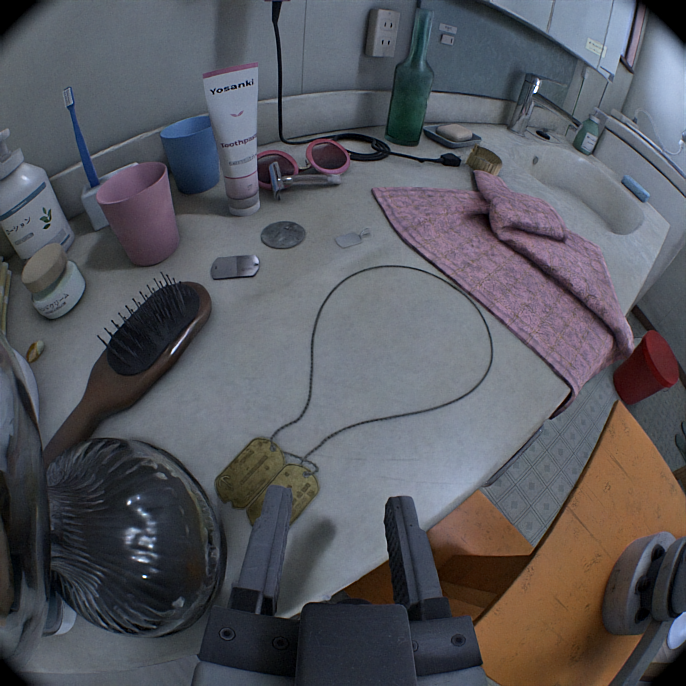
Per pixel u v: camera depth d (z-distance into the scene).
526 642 0.195
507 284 0.304
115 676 0.237
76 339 0.238
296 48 0.339
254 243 0.312
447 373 0.249
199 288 0.255
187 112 0.343
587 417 1.087
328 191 0.372
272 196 0.360
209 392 0.225
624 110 0.906
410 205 0.363
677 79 0.428
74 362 0.225
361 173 0.405
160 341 0.219
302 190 0.370
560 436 1.040
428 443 0.218
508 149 0.551
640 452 0.312
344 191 0.375
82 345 0.235
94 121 0.267
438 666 0.055
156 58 0.250
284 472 0.197
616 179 0.650
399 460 0.210
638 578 0.180
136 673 0.295
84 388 0.215
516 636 0.202
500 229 0.333
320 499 0.193
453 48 0.424
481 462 0.211
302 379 0.237
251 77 0.227
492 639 0.203
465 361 0.256
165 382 0.226
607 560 0.236
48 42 0.120
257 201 0.334
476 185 0.424
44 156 0.248
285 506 0.123
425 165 0.440
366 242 0.323
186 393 0.223
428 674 0.053
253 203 0.329
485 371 0.252
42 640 0.086
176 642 0.128
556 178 0.737
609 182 0.640
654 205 0.763
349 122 0.483
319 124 0.459
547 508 0.892
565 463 0.981
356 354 0.252
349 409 0.228
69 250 0.300
